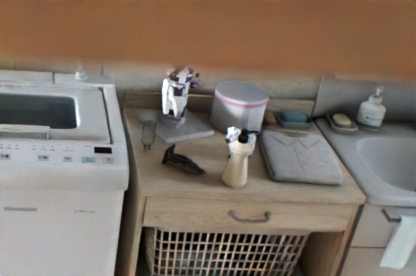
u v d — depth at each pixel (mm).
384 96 2485
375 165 2468
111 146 1906
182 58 262
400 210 2136
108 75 2384
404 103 2506
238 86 2352
